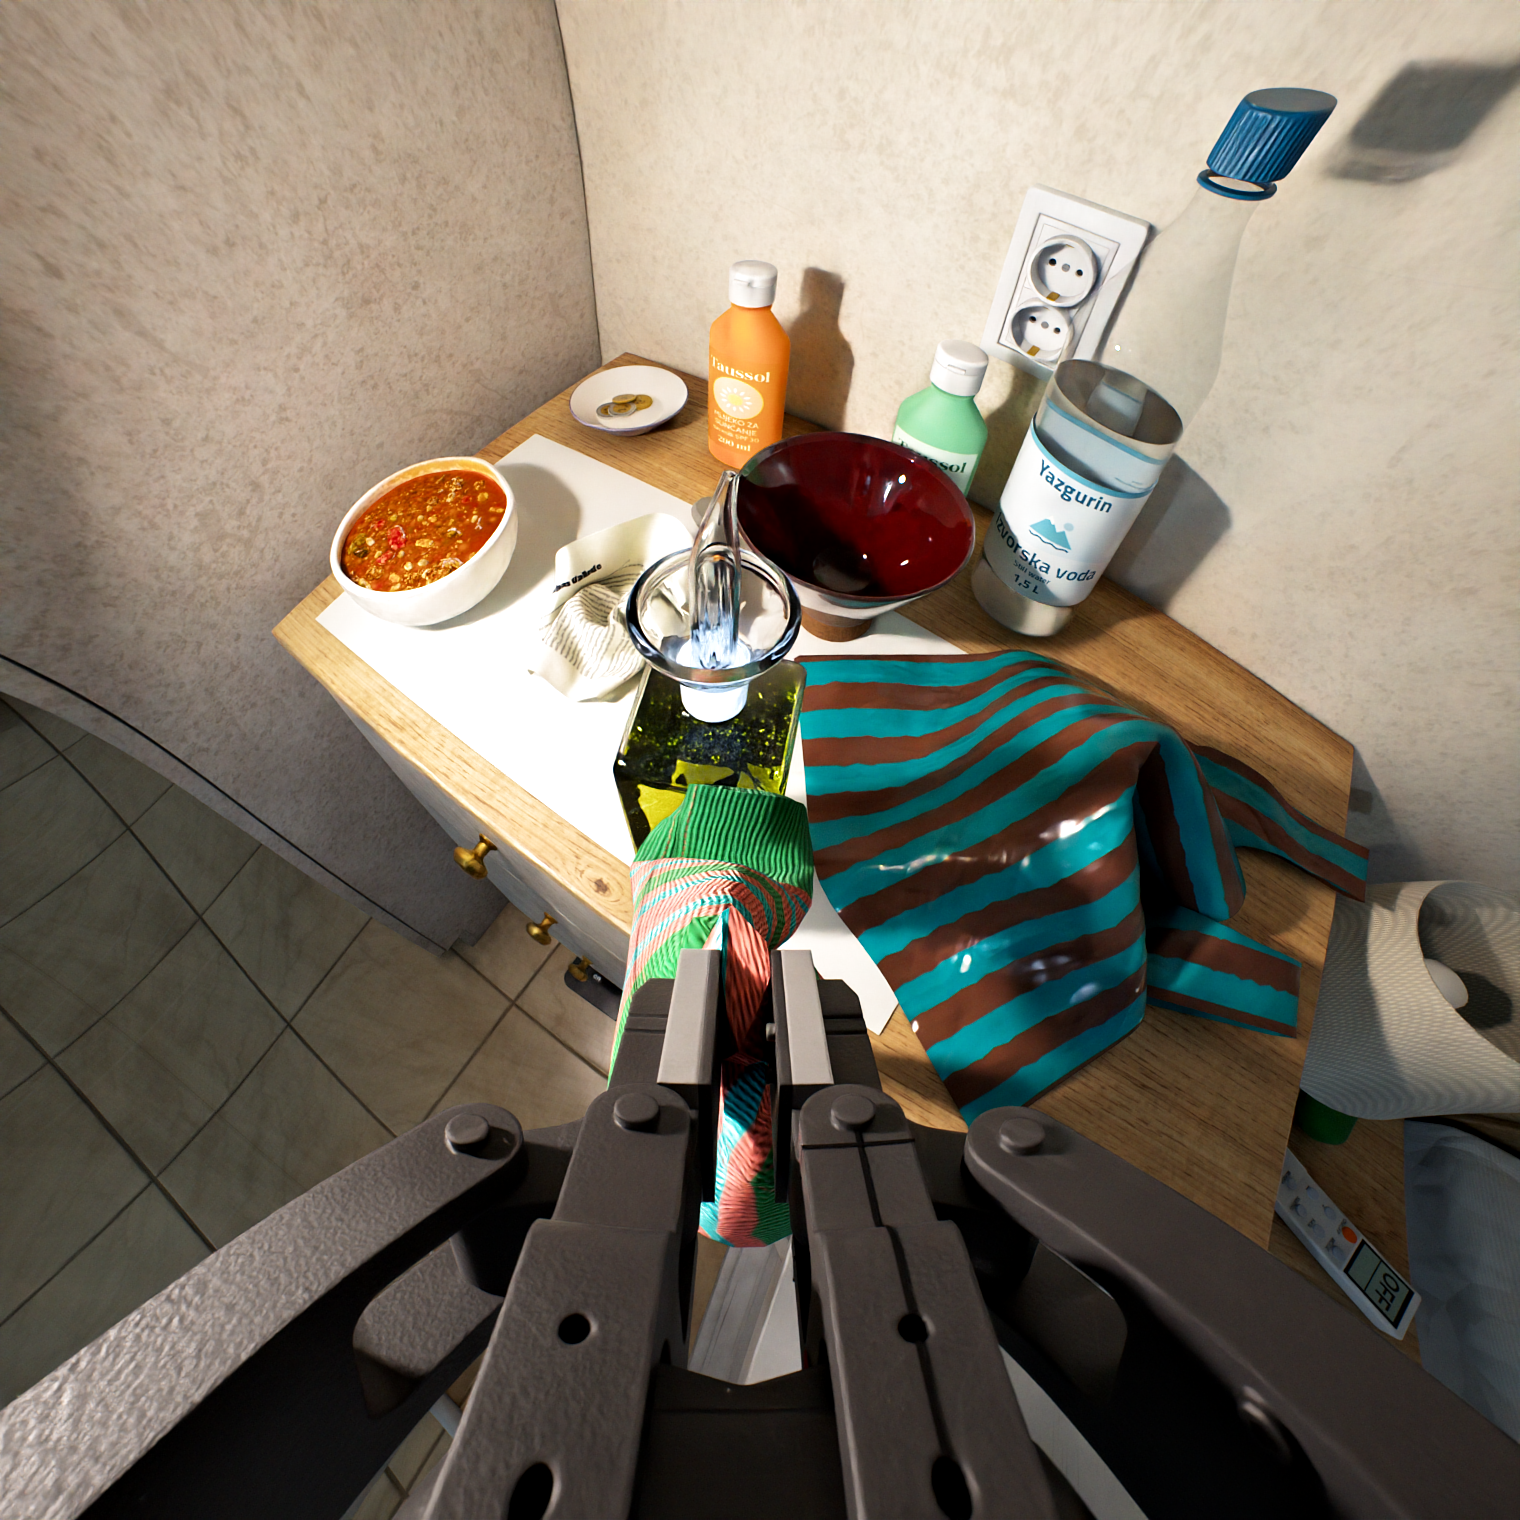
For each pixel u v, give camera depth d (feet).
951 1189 0.214
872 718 1.440
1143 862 1.297
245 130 1.030
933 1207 0.210
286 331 1.221
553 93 1.400
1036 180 1.087
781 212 1.431
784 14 1.107
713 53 1.214
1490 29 0.803
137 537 1.184
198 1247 2.947
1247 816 1.383
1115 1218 0.177
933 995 1.191
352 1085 3.404
